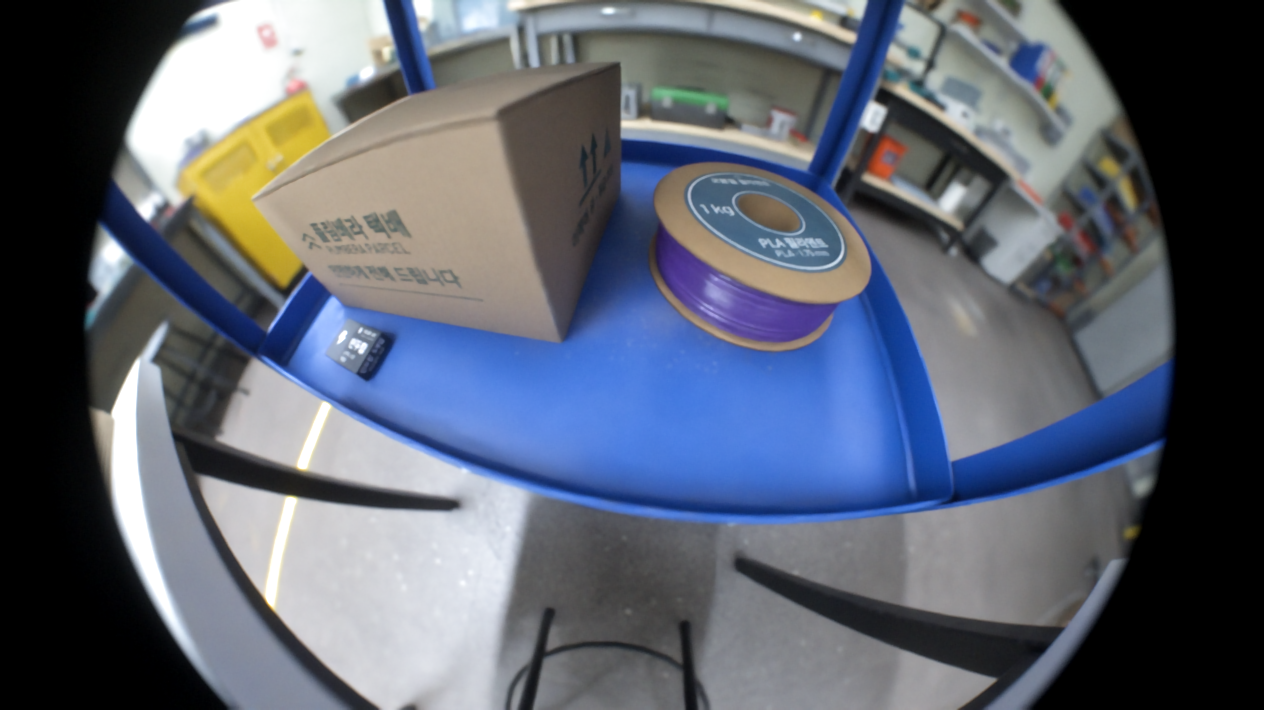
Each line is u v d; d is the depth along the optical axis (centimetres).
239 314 12.4
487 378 19.0
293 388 61.5
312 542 37.1
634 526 51.7
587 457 16.4
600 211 24.9
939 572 35.1
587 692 30.0
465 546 46.3
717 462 16.2
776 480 15.4
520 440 16.7
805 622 36.8
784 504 14.5
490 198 10.6
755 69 116.5
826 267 16.9
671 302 22.7
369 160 8.6
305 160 10.7
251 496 36.7
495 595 41.1
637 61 126.4
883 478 14.7
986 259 117.0
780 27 63.0
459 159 8.9
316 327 21.1
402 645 29.3
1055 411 52.9
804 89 117.5
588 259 23.9
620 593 43.5
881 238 117.7
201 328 46.8
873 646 29.0
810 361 20.3
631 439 17.1
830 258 17.5
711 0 58.3
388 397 17.6
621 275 24.7
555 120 11.6
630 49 120.0
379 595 35.2
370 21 77.9
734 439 17.0
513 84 11.6
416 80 26.2
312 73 65.3
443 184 10.0
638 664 34.3
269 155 52.7
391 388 18.0
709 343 21.0
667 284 23.4
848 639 31.9
